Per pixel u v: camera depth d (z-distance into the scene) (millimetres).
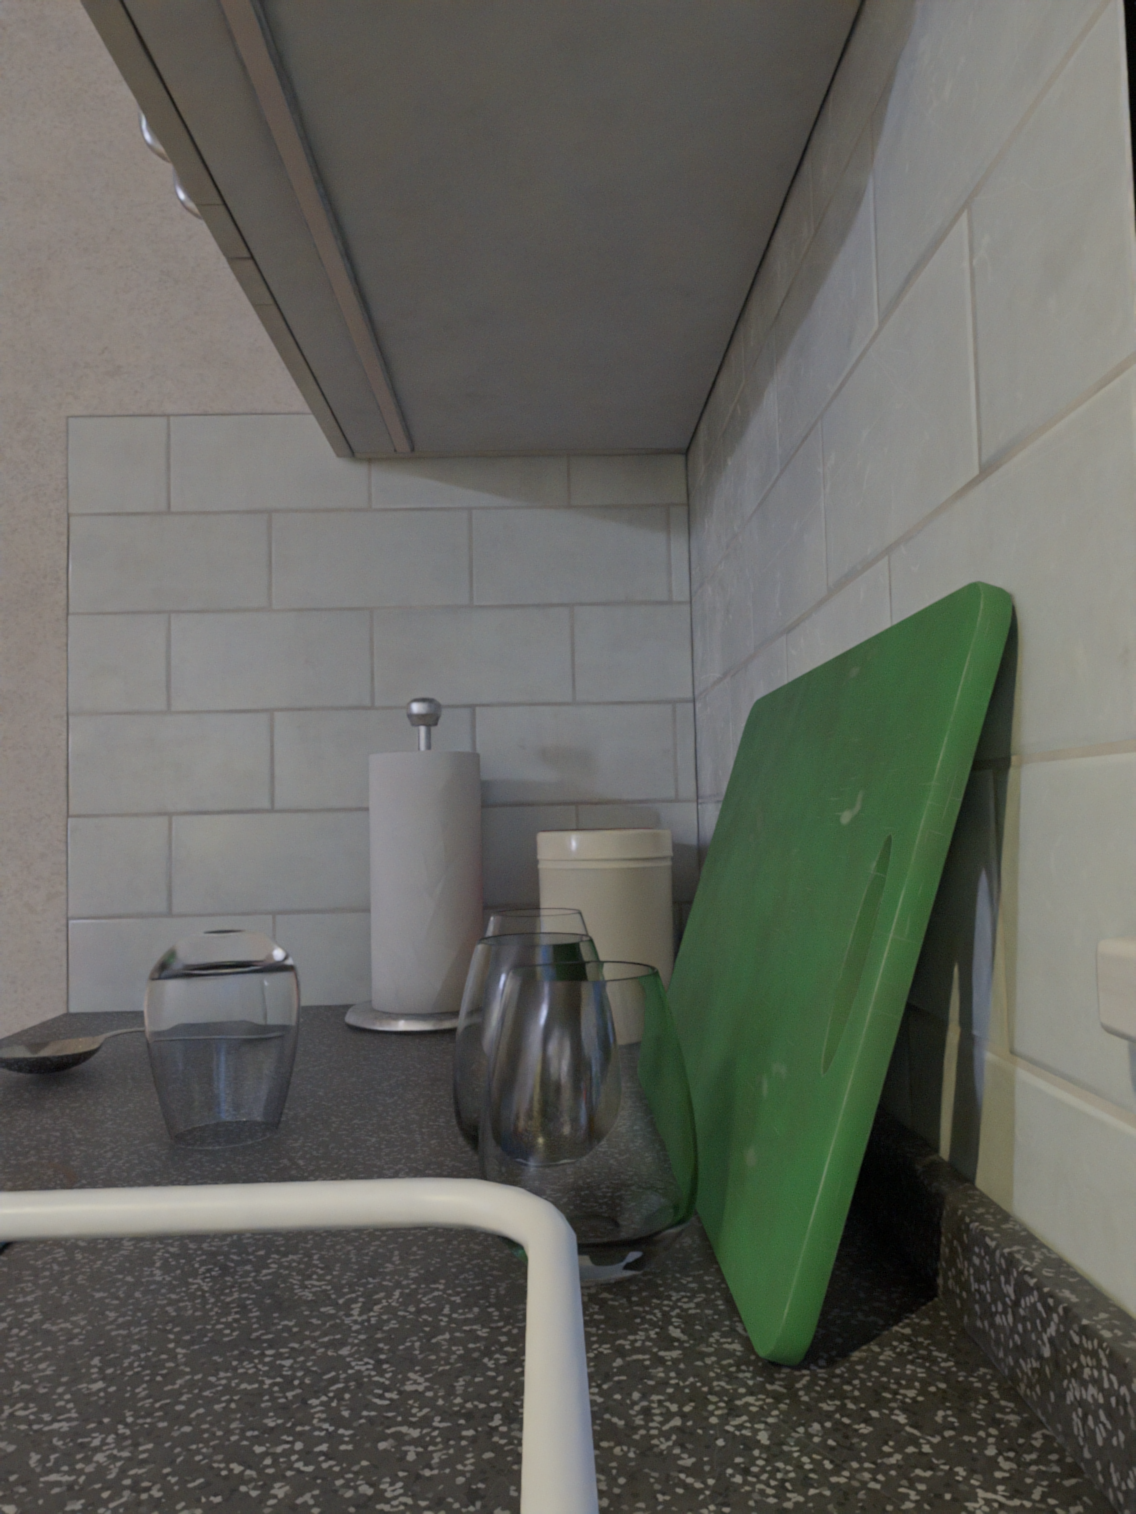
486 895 1057
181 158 587
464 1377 337
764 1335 336
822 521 581
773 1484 279
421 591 1072
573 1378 98
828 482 566
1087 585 302
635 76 530
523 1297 392
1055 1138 329
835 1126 330
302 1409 320
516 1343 358
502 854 1060
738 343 804
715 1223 429
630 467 1085
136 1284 412
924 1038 441
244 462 1075
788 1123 376
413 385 897
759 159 599
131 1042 883
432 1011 911
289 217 645
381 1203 150
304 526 1073
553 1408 93
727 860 634
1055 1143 330
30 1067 749
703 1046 547
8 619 1059
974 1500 270
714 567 940
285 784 1058
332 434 1007
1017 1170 357
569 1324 109
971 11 372
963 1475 281
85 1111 668
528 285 734
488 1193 148
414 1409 319
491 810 1062
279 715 1061
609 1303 386
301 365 855
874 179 480
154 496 1070
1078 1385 281
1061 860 321
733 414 831
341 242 664
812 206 589
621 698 1072
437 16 487
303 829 1056
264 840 1054
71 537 1066
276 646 1065
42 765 1052
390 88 534
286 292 735
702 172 610
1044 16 320
